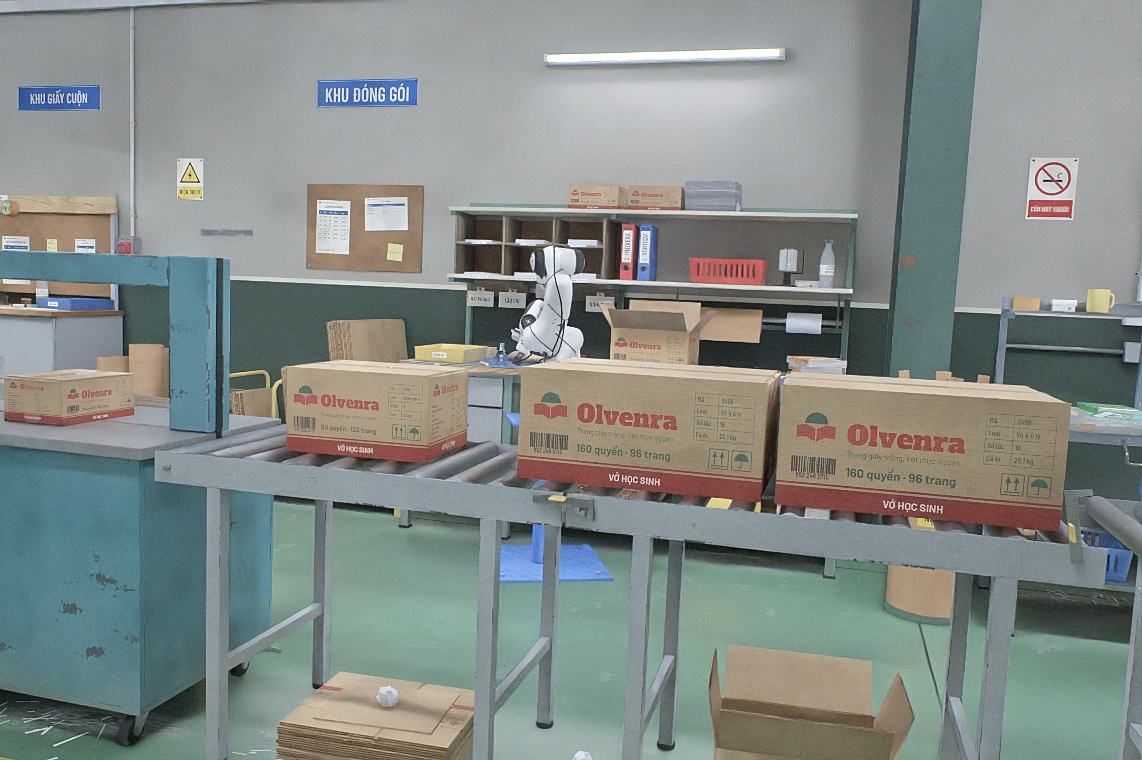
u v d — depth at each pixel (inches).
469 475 79.20
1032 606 143.01
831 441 70.87
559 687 106.31
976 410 68.06
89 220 221.45
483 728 77.91
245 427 99.10
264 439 91.67
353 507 187.11
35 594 89.75
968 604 83.95
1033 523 67.71
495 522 76.08
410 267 201.75
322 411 84.82
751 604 138.19
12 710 95.06
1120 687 113.31
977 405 68.01
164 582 89.56
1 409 103.30
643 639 73.46
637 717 74.13
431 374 83.56
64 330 205.75
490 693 77.56
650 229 174.97
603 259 177.76
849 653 120.50
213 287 92.41
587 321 192.47
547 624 95.21
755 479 72.61
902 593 134.98
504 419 166.00
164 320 220.59
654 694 82.65
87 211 220.54
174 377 93.66
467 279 194.09
